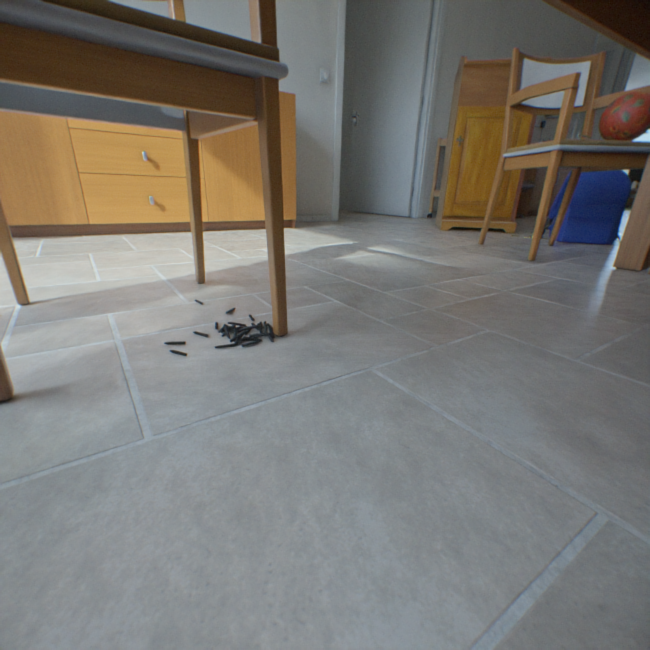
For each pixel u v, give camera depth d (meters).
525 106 1.733
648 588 0.269
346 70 4.303
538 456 0.399
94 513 0.315
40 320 0.739
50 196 1.713
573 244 2.063
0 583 0.260
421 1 3.188
